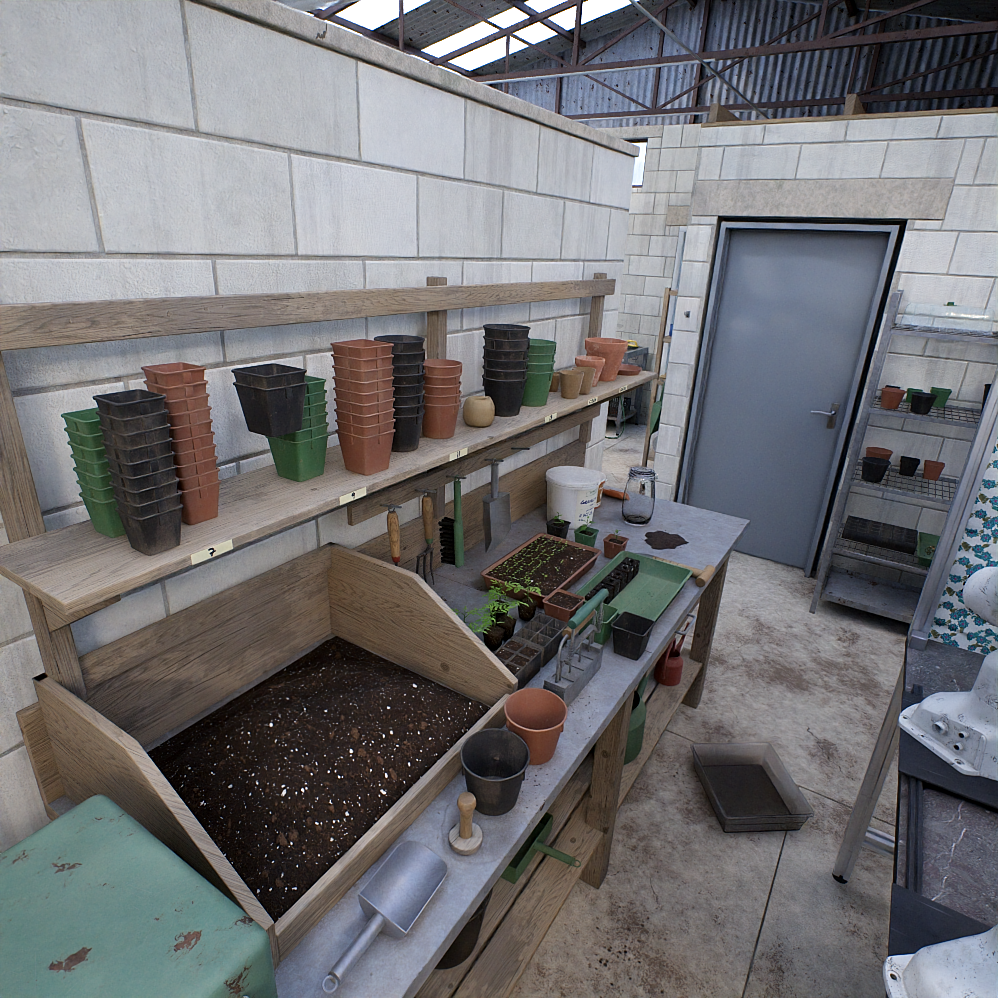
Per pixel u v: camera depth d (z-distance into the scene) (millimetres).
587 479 2335
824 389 3709
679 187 6380
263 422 1063
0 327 869
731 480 4161
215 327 1135
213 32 1099
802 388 3770
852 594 3604
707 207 3665
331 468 1326
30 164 927
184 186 1120
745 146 3481
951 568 1660
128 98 1014
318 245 1391
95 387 1076
